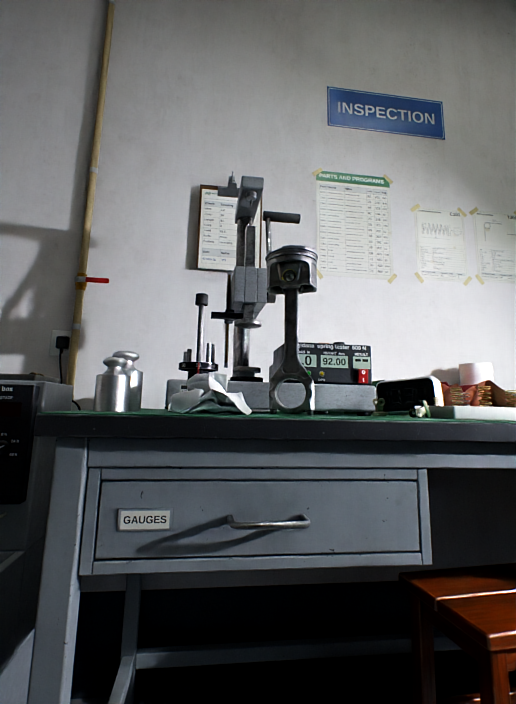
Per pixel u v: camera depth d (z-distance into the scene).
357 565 0.522
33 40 1.391
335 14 1.596
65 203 1.301
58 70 1.383
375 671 1.176
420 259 1.445
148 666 1.042
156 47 1.454
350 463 0.540
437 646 1.151
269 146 1.445
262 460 0.525
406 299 1.410
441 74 1.615
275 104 1.480
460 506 1.301
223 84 1.465
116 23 1.449
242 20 1.528
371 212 1.452
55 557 0.467
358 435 0.523
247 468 0.526
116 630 1.102
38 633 0.451
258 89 1.482
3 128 1.318
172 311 1.285
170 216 1.343
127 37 1.445
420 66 1.608
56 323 1.228
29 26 1.398
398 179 1.496
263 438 0.506
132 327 1.258
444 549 1.269
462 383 1.303
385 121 1.533
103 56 1.377
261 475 0.526
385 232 1.445
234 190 1.353
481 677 0.657
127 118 1.386
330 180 1.452
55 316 1.232
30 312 1.223
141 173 1.357
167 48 1.460
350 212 1.440
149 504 0.501
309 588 1.192
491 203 1.535
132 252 1.302
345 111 1.516
